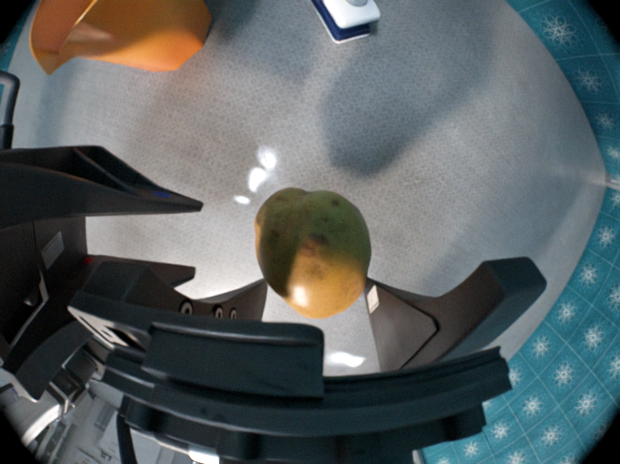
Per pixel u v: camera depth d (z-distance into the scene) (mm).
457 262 256
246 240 236
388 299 102
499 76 172
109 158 88
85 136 181
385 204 227
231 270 248
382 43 169
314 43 169
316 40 168
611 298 161
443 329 56
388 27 161
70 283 71
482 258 256
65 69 137
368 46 170
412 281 262
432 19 154
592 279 229
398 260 250
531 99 178
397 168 214
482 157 209
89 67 147
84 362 248
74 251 83
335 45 170
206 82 178
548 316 323
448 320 54
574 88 152
